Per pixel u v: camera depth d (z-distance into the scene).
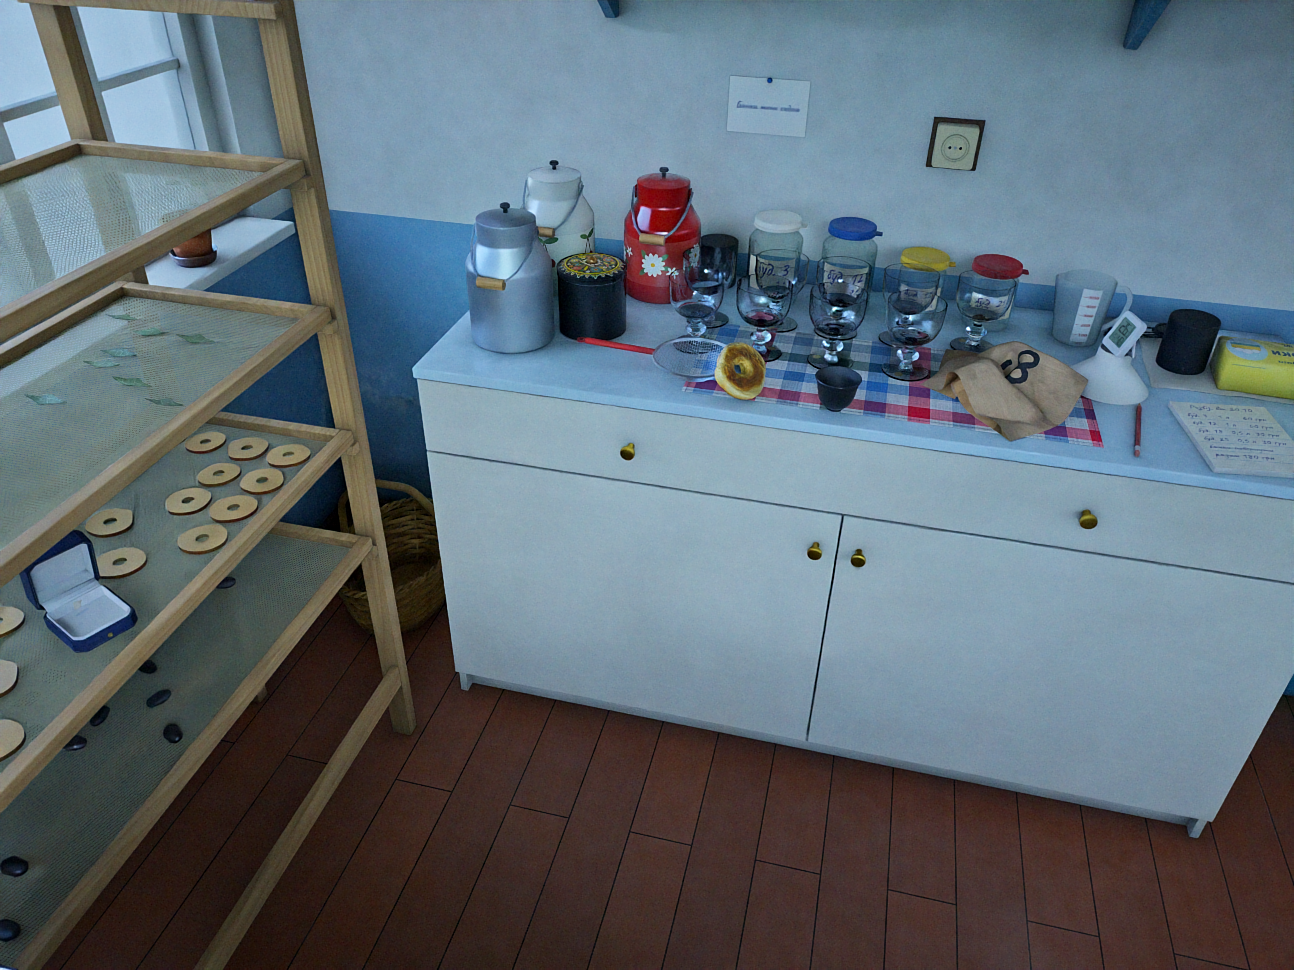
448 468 1.770
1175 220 1.767
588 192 2.007
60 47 1.353
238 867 1.761
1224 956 1.654
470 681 2.133
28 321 0.945
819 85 1.787
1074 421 1.548
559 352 1.720
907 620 1.707
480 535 1.842
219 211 1.195
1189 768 1.736
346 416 1.592
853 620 1.736
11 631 1.214
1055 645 1.660
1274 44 1.586
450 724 2.047
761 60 1.788
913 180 1.839
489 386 1.645
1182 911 1.721
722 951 1.646
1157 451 1.480
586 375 1.650
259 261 2.098
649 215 1.817
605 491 1.712
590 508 1.741
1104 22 1.627
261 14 1.239
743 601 1.774
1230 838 1.848
